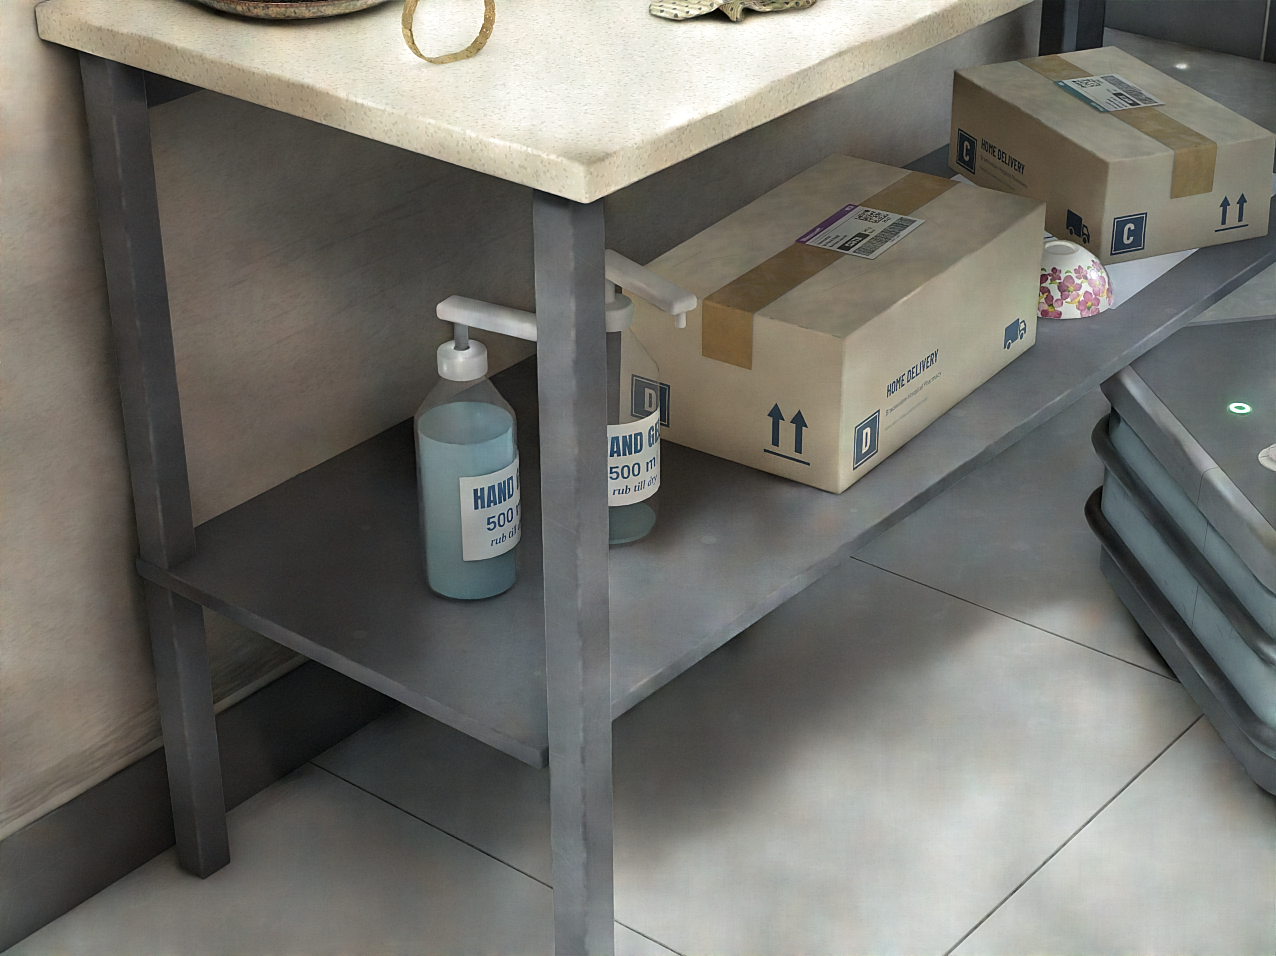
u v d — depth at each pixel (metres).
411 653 1.717
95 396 1.792
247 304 1.889
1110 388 2.204
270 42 1.555
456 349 1.732
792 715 2.176
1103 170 2.280
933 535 2.466
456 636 1.736
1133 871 1.971
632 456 1.809
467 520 1.737
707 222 2.355
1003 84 2.467
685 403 1.976
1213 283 2.288
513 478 1.747
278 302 1.915
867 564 2.415
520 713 1.648
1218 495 1.988
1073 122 2.366
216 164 1.817
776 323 1.887
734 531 1.870
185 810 1.941
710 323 1.925
